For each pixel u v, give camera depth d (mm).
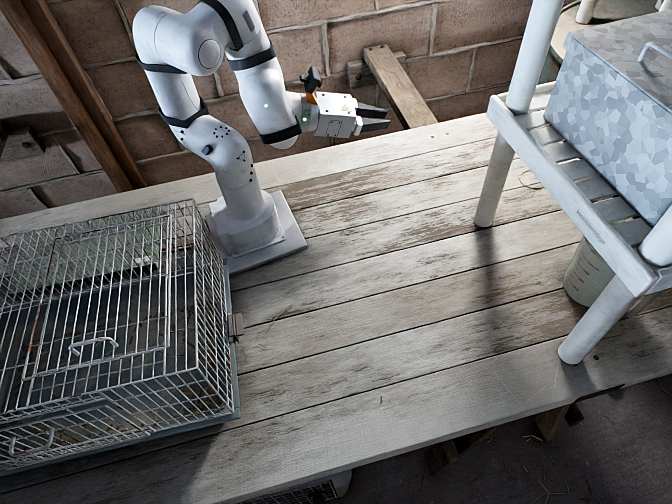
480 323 870
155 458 756
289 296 937
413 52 1681
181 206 1121
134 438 681
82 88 1430
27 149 1548
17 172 1652
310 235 1036
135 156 1726
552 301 889
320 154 1207
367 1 1491
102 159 1596
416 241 1004
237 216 948
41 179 1699
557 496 1361
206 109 853
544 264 944
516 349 835
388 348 851
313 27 1514
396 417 771
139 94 1540
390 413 776
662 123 534
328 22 1503
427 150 1188
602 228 600
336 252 1000
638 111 568
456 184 1105
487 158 1155
